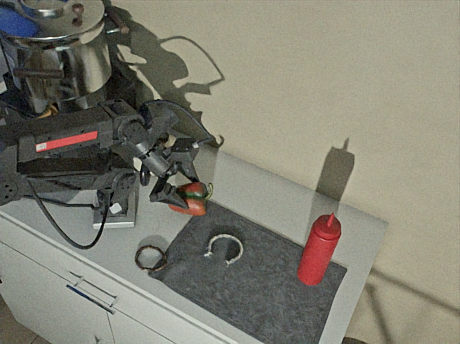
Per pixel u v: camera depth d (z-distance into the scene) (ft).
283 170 3.814
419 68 2.718
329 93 3.127
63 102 3.324
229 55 3.333
